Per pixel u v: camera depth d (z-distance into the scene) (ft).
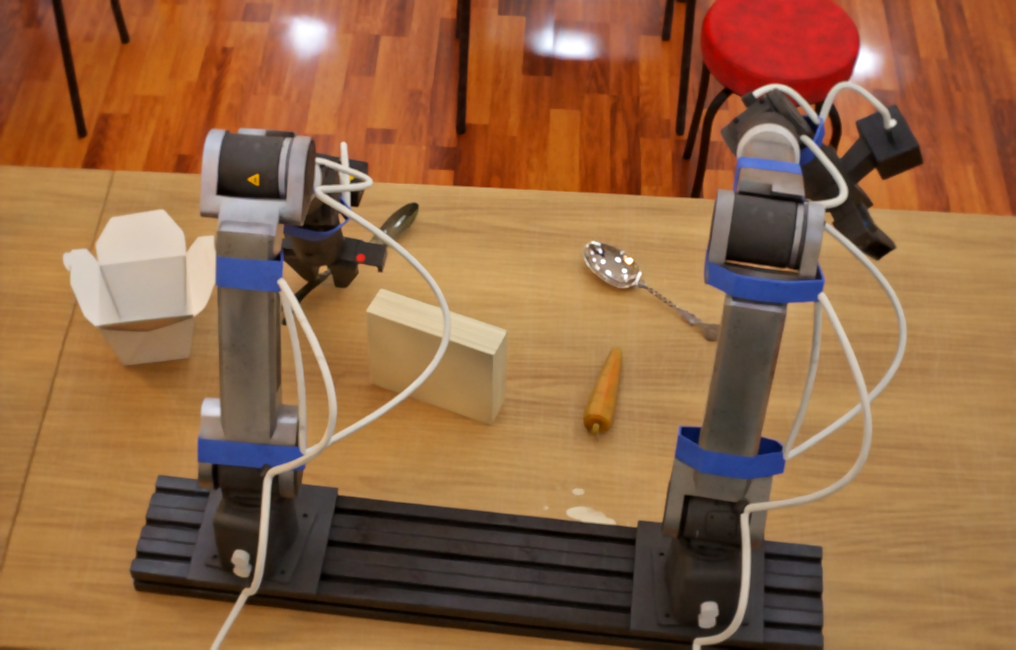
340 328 6.069
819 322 4.453
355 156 11.021
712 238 4.408
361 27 11.929
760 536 4.802
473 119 11.294
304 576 5.182
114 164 10.920
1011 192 10.962
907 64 11.821
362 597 5.160
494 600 5.165
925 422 5.843
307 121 11.242
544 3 12.167
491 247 6.361
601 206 6.524
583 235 6.416
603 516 5.541
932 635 5.261
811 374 4.547
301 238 5.649
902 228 6.488
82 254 5.769
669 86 11.578
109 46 11.732
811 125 5.306
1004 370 6.013
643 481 5.644
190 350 5.981
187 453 5.674
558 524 5.361
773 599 5.189
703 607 4.985
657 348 6.043
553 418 5.816
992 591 5.376
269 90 11.447
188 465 5.640
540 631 5.189
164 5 12.057
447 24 11.974
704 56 9.650
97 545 5.413
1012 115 11.486
